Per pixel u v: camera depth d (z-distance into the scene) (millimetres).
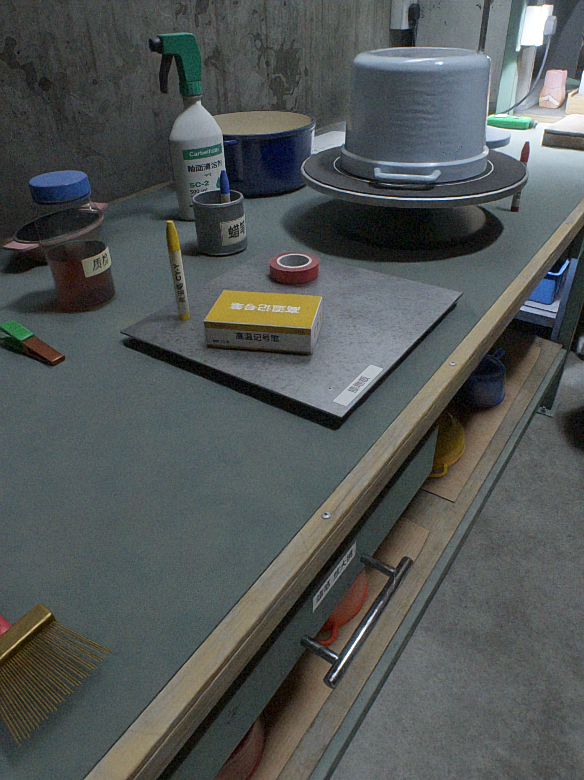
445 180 774
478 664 1182
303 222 925
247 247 844
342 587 515
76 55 923
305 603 448
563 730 1069
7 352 620
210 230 796
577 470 1638
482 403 1468
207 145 887
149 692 315
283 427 501
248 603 359
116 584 373
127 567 384
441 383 547
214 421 510
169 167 1163
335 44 1491
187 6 1070
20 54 849
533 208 952
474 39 1651
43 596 367
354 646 458
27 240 849
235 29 1189
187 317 635
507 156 885
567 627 1242
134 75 1025
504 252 802
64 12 883
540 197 999
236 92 1251
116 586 372
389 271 760
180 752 358
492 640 1225
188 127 864
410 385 546
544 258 780
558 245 823
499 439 1379
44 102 905
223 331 572
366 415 511
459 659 1193
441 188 756
